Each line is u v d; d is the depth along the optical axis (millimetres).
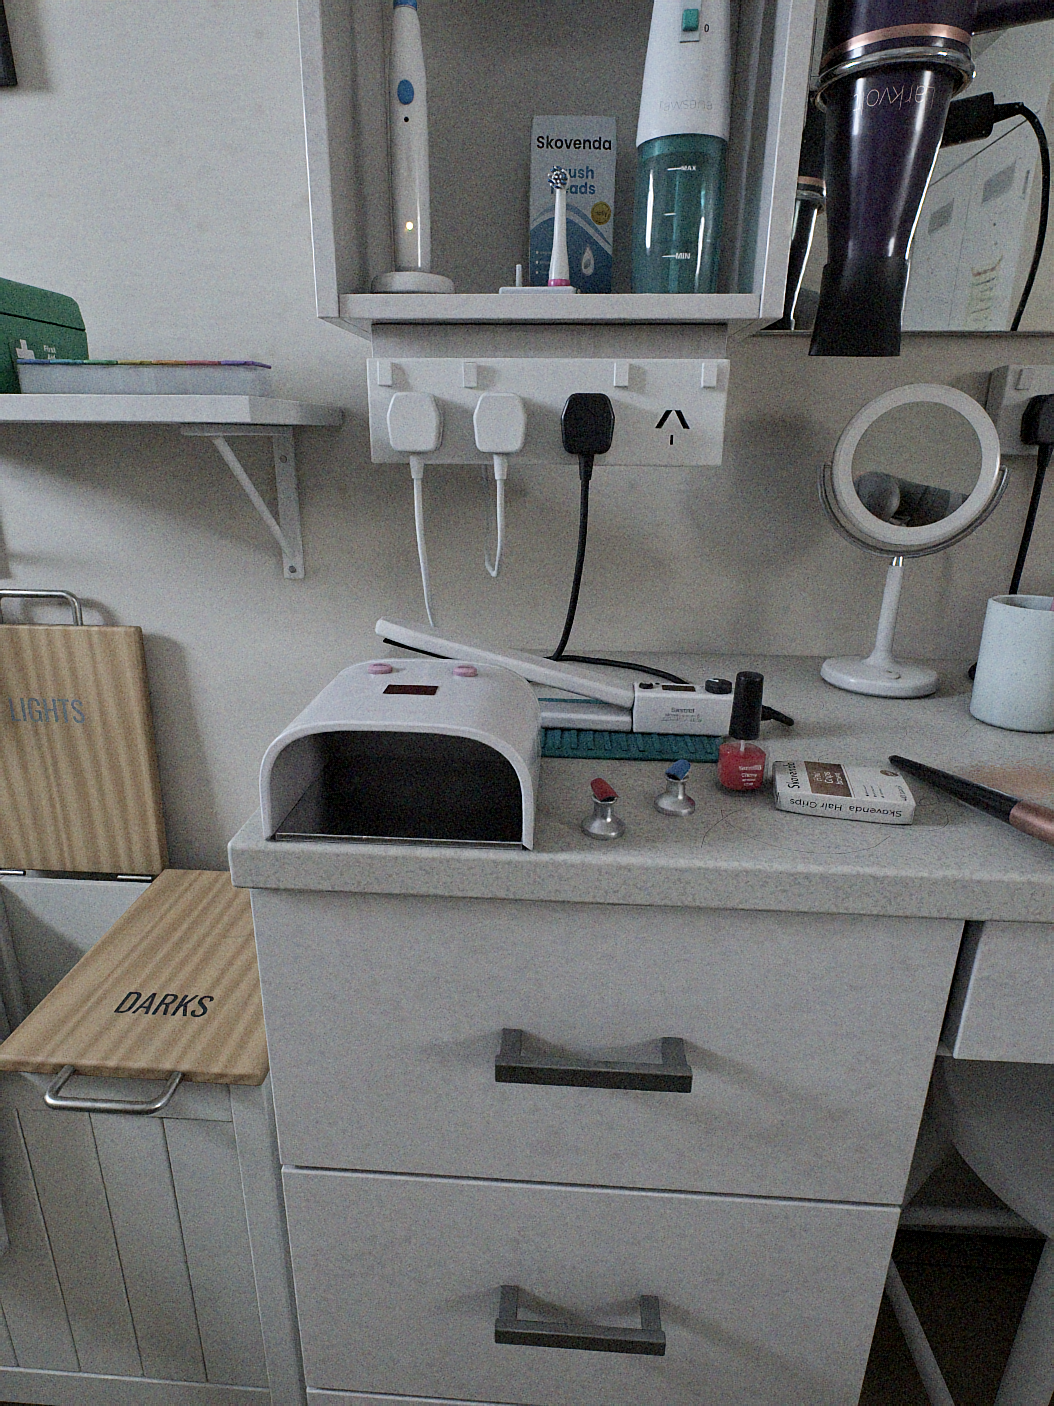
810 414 755
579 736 590
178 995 708
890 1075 472
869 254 542
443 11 666
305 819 456
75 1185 699
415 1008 479
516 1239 534
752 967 454
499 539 619
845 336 572
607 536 804
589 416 572
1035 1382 637
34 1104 669
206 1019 679
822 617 816
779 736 602
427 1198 527
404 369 594
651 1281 539
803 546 795
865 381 743
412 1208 531
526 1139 506
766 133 548
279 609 851
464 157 699
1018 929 435
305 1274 558
